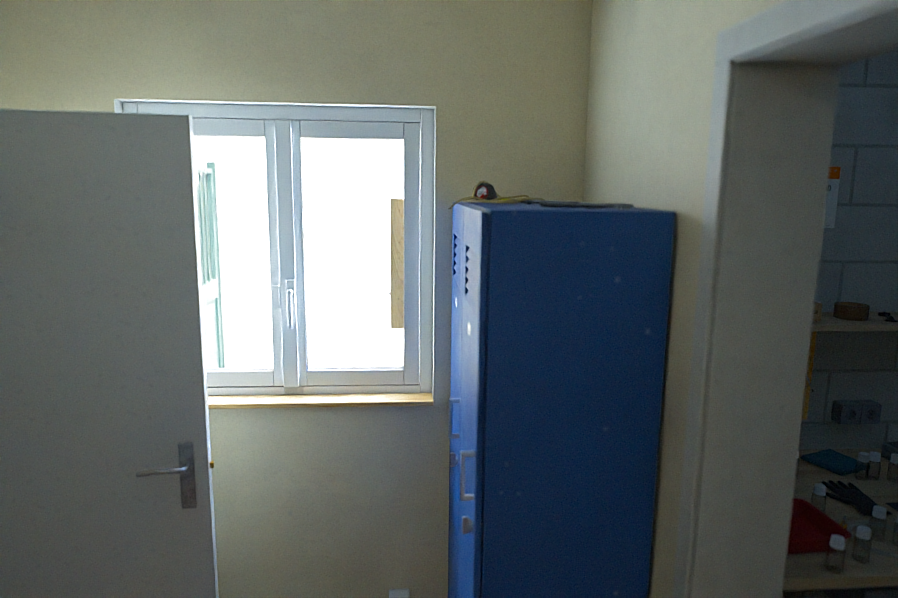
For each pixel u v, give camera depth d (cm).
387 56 206.3
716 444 132.4
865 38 99.0
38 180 168.5
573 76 212.0
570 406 148.9
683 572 139.5
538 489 151.9
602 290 144.7
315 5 202.0
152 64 201.2
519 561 154.7
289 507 230.2
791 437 133.5
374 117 215.0
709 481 133.7
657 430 151.7
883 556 171.9
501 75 210.2
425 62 207.6
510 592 156.0
